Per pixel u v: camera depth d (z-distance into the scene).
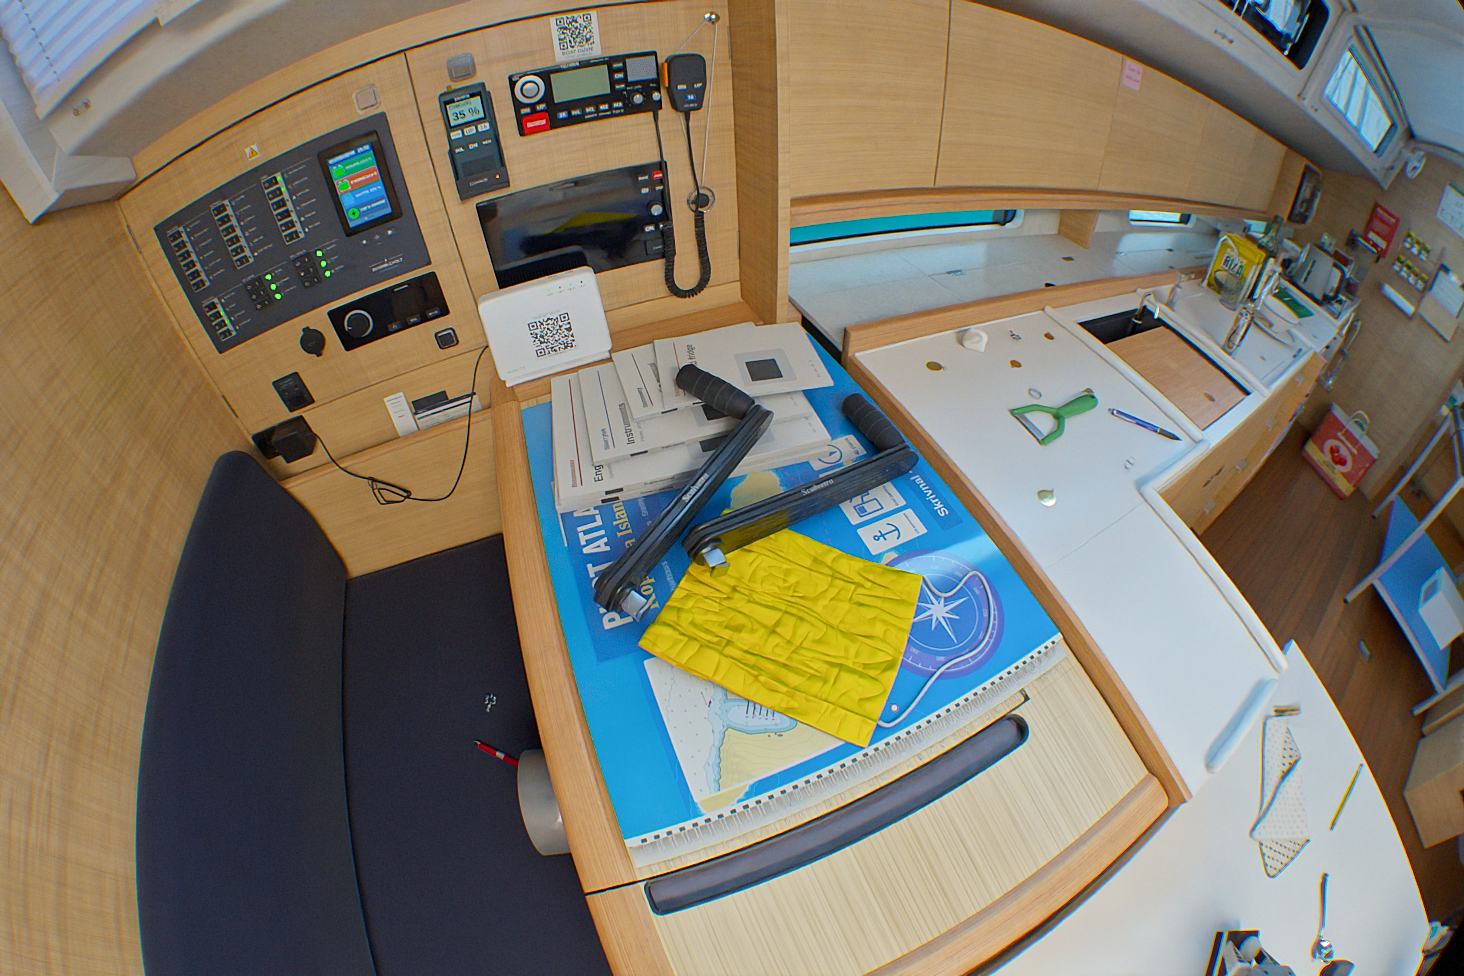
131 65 0.185
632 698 0.420
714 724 0.400
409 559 0.890
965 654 0.419
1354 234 1.029
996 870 0.293
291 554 0.618
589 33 0.488
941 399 0.650
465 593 0.809
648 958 0.271
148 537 0.389
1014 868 0.290
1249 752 0.384
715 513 0.555
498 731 0.643
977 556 0.489
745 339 0.708
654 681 0.430
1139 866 0.345
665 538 0.485
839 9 0.450
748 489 0.575
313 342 0.617
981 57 0.527
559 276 0.660
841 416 0.646
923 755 0.372
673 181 0.675
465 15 0.417
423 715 0.655
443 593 0.810
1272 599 1.136
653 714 0.409
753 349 0.690
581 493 0.558
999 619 0.437
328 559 0.739
